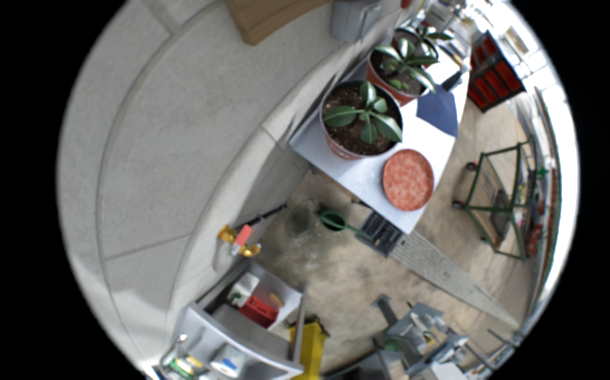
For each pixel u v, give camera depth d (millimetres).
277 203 957
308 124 416
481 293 1169
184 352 324
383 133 287
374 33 352
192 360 287
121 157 60
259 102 213
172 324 274
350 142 314
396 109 315
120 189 67
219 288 613
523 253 440
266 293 1040
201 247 311
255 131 259
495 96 997
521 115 1415
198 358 339
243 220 525
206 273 445
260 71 166
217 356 405
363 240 1292
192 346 402
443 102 470
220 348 539
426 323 631
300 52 198
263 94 207
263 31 101
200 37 68
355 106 318
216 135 177
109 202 54
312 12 137
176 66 70
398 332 632
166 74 66
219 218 331
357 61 441
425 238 1265
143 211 107
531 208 470
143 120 70
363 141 315
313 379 487
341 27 182
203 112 134
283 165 556
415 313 643
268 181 517
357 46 343
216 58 100
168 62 60
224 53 103
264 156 364
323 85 371
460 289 1200
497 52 508
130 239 90
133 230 94
